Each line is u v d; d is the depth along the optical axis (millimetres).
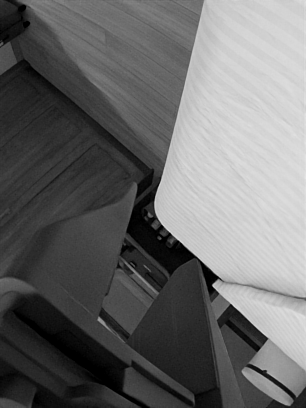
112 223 92
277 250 534
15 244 2056
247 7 237
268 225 500
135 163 2364
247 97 330
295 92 277
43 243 62
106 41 1516
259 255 604
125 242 2303
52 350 56
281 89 287
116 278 2559
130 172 2271
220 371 96
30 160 2266
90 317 60
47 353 53
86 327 57
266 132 352
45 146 2311
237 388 99
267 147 371
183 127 493
